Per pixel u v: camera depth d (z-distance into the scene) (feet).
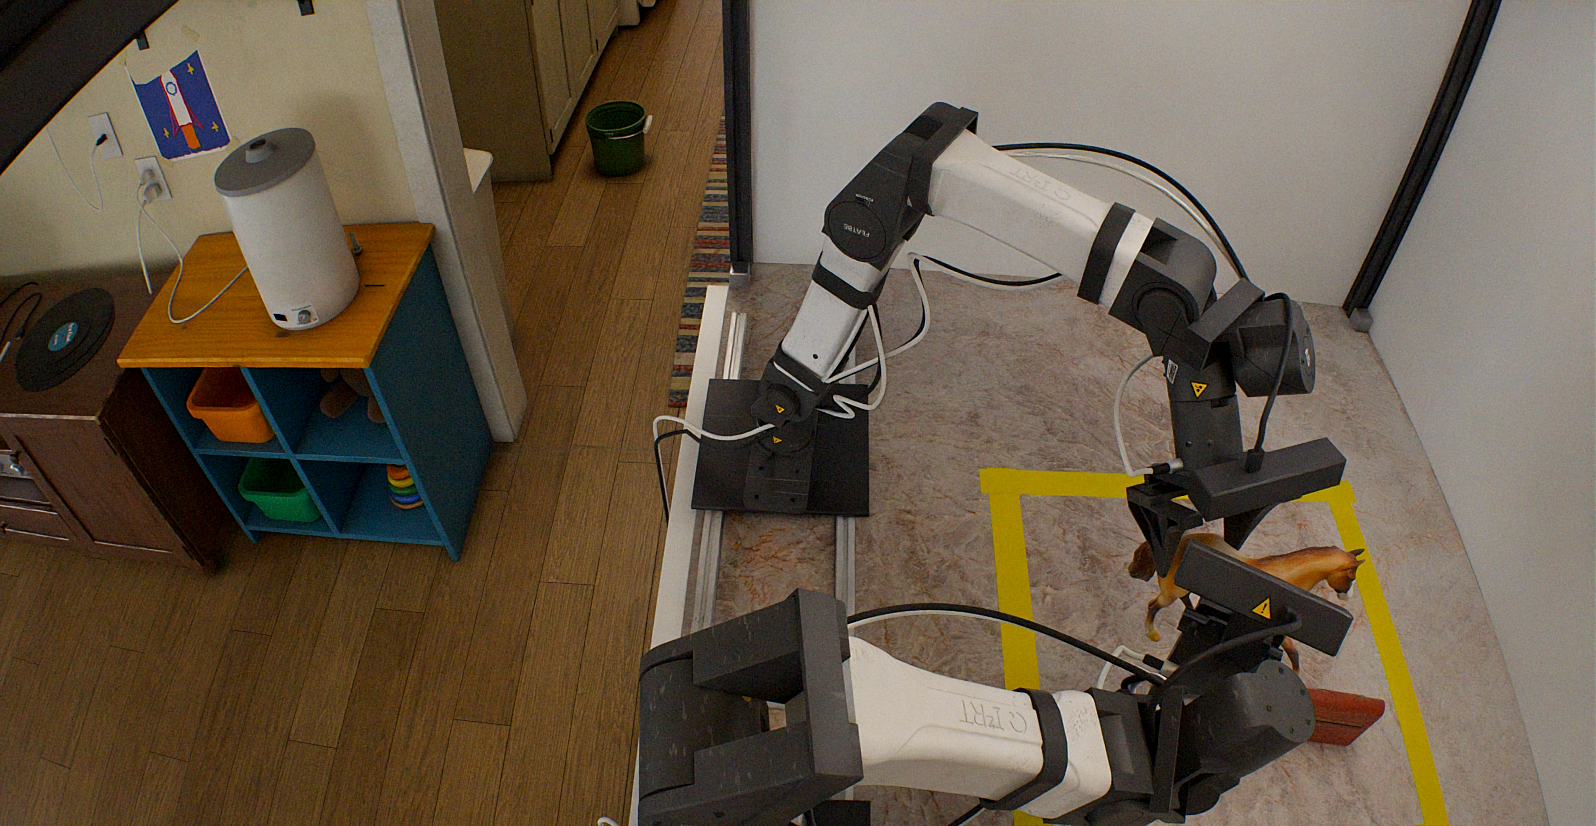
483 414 6.826
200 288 5.037
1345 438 3.785
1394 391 4.010
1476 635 3.110
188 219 5.335
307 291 4.613
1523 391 3.021
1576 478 2.672
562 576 6.341
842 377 2.963
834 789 1.256
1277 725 1.568
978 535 3.379
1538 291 2.901
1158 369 4.000
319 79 4.637
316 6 4.267
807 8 3.351
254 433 5.386
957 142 2.250
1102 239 2.108
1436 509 3.535
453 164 5.395
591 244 8.775
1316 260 4.189
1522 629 2.933
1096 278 2.165
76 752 4.937
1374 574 3.304
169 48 4.300
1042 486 3.538
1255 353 2.105
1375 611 3.190
